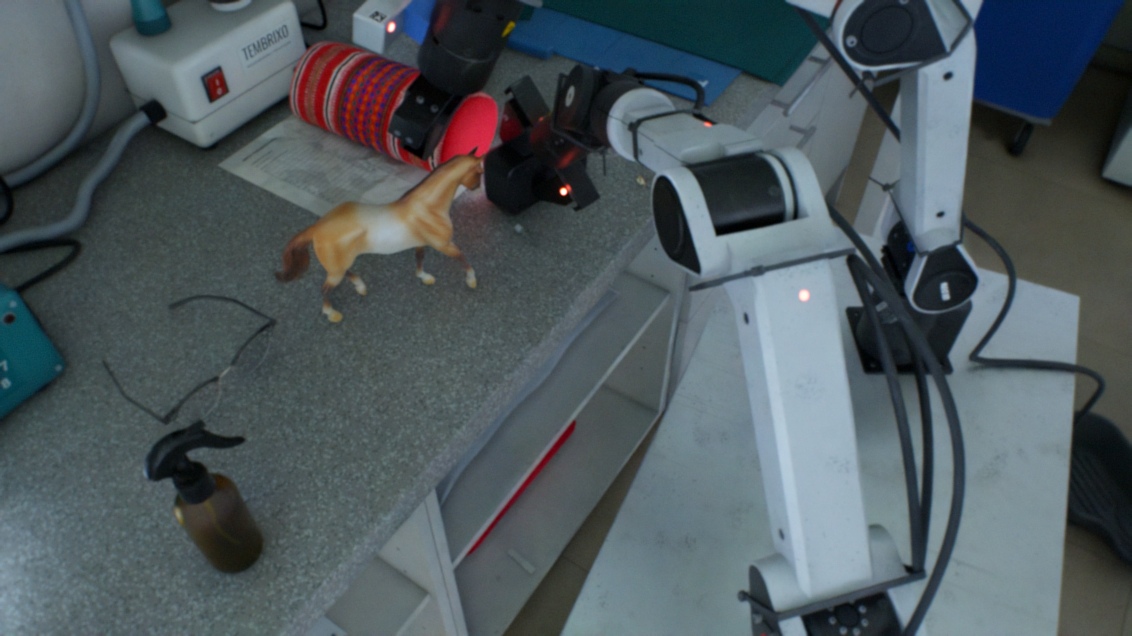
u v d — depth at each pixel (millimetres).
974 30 2321
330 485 727
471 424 776
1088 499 1706
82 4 1009
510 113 874
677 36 1219
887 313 789
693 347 1598
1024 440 766
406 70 981
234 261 921
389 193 996
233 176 1024
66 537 695
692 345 1584
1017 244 2236
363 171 1025
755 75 1160
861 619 503
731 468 752
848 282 908
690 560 692
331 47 1019
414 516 901
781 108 1404
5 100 979
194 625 643
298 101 1020
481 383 800
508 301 873
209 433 587
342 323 855
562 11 1277
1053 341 846
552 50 1194
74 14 955
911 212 705
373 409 781
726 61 1171
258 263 918
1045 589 668
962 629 648
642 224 951
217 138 1051
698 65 1170
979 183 2414
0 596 660
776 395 483
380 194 995
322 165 1035
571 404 1262
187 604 654
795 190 515
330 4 1320
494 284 890
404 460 743
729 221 509
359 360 822
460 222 958
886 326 798
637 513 723
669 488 739
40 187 1017
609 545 703
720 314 879
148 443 759
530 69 1178
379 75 978
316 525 700
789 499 493
